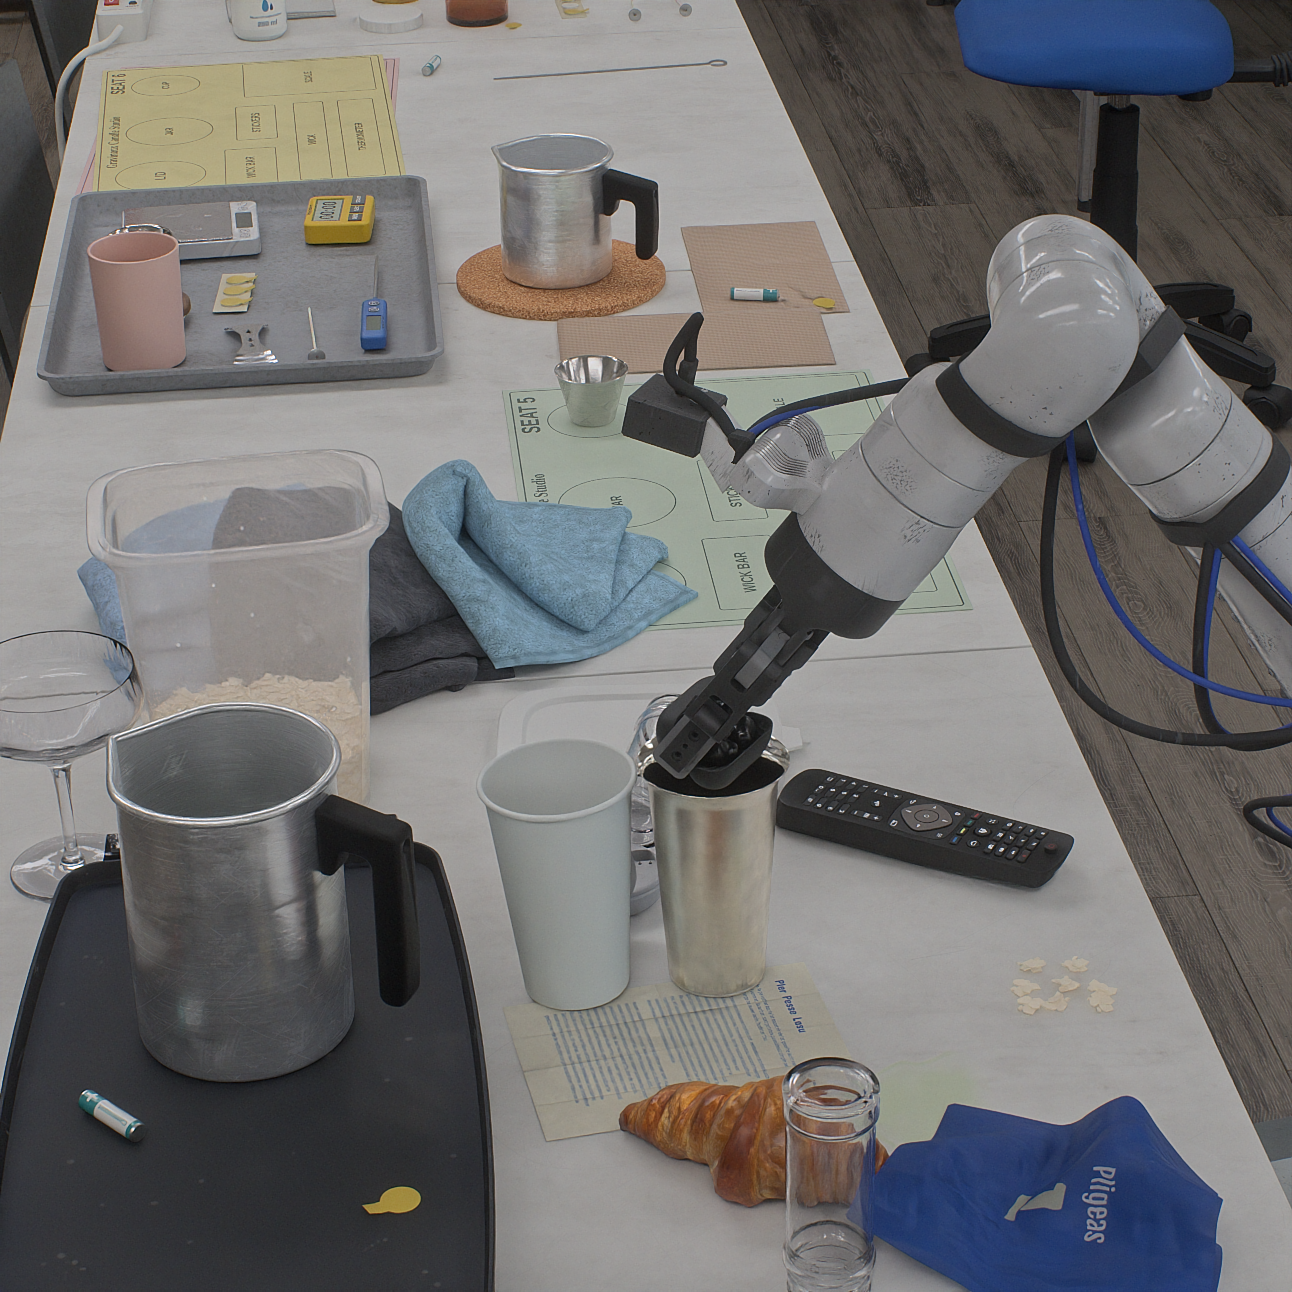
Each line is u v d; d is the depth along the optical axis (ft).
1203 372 4.761
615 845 5.325
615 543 7.000
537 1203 4.987
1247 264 15.439
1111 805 10.705
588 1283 4.805
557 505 7.239
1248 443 4.783
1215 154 16.985
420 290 8.687
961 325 13.899
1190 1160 5.054
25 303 10.019
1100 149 13.454
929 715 6.426
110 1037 5.144
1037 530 12.709
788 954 5.627
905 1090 5.244
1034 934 5.670
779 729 6.327
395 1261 4.603
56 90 11.570
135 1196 4.757
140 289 8.037
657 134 9.944
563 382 7.746
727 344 8.284
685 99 10.273
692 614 6.858
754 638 4.986
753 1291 4.780
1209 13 13.072
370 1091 4.991
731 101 10.243
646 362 8.182
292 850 4.846
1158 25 12.811
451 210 9.325
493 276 8.719
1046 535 4.895
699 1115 5.000
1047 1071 5.285
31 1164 4.835
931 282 15.303
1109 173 13.465
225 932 4.864
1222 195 16.376
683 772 5.126
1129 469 4.788
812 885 5.838
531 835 5.263
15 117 10.156
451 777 6.235
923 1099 5.216
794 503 4.921
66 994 5.261
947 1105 5.200
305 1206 4.726
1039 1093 5.228
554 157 8.751
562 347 8.289
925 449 4.765
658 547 7.066
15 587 7.060
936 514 4.819
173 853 4.803
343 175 9.617
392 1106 4.953
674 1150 5.044
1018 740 6.323
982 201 16.368
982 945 5.641
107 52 10.906
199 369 8.013
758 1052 5.348
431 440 7.766
